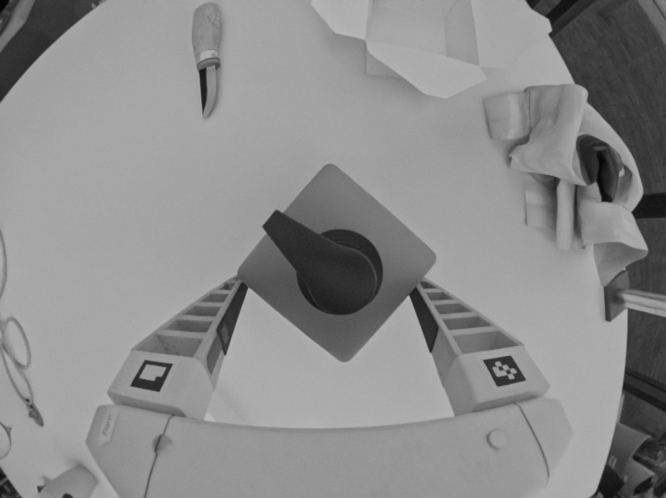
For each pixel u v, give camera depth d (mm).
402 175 263
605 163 196
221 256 261
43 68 227
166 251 259
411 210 265
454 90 175
